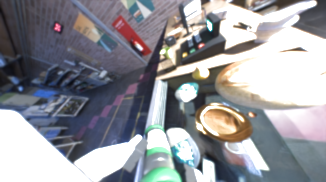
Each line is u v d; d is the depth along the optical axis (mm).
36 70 3799
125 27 1683
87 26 1716
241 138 196
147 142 64
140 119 1573
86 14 1508
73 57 2732
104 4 1354
